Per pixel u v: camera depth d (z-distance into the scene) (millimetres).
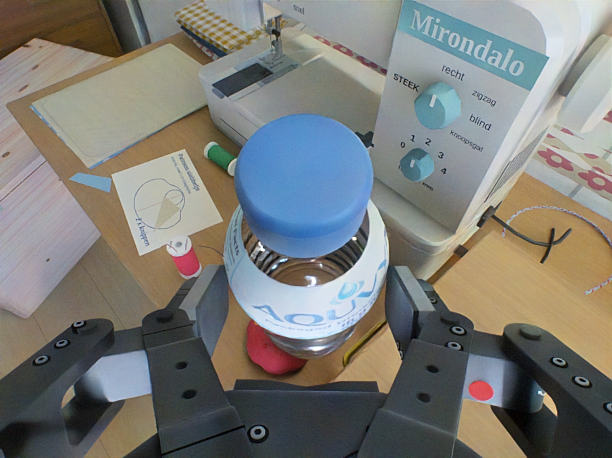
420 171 309
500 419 100
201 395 69
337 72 499
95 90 626
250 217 87
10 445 70
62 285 1246
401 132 321
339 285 115
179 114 588
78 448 88
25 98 622
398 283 129
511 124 246
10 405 74
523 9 205
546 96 242
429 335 96
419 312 111
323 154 89
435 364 78
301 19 353
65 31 1541
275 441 67
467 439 200
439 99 257
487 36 226
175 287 420
